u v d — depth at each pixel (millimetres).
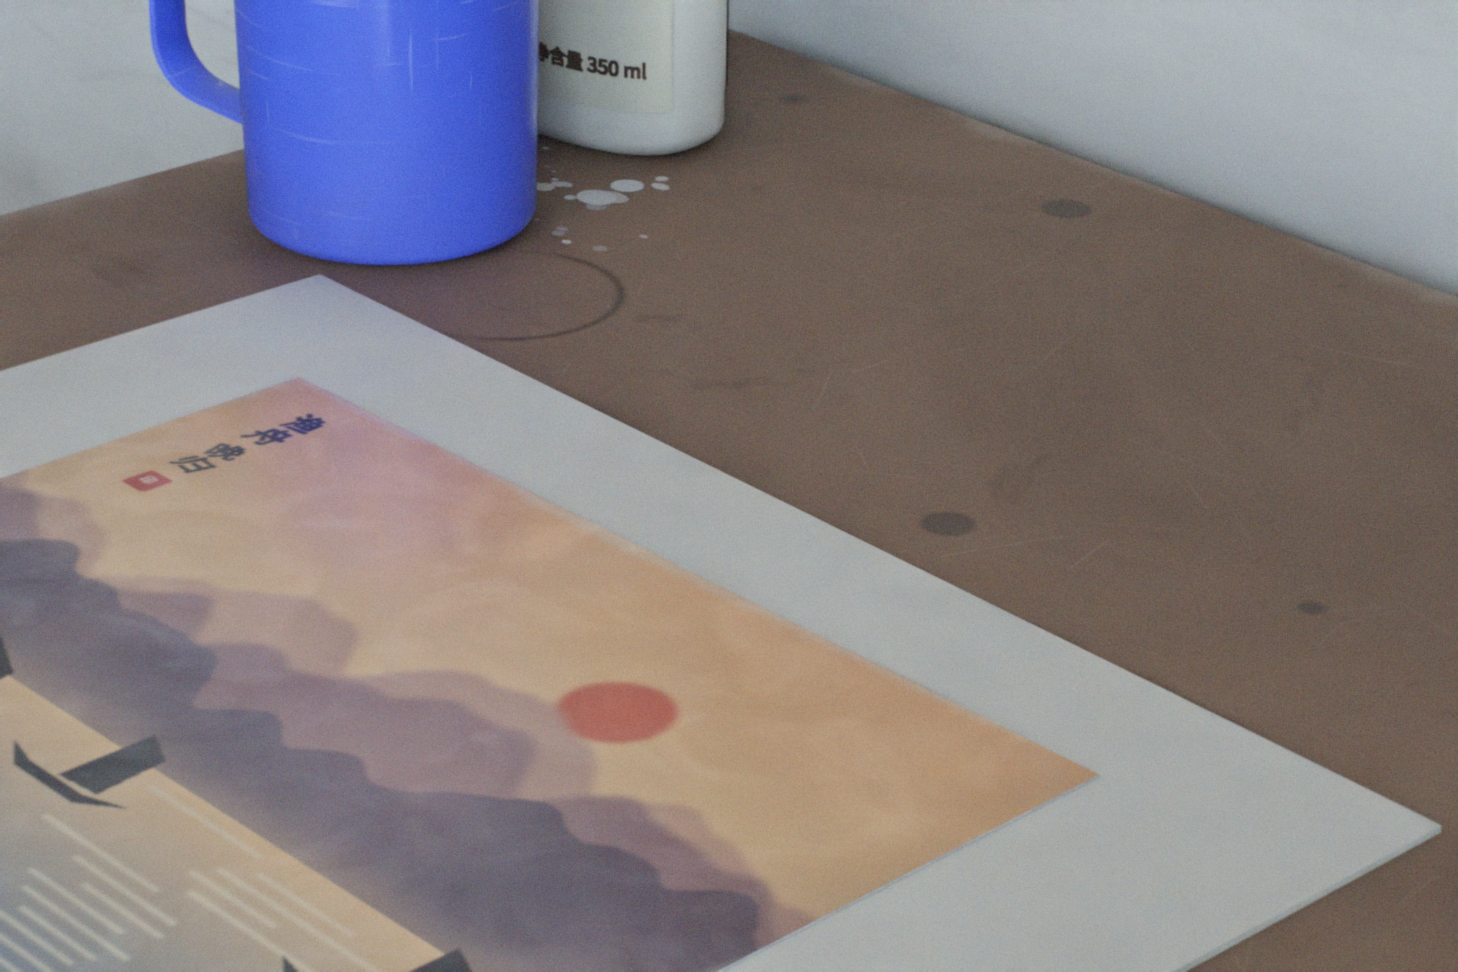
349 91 906
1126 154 1020
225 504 801
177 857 668
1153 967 641
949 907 658
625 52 989
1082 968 640
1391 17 935
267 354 877
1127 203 980
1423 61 932
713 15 995
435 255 929
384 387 860
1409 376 879
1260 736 719
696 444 838
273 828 678
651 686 730
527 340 890
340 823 680
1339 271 938
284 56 910
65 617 752
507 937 646
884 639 750
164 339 884
